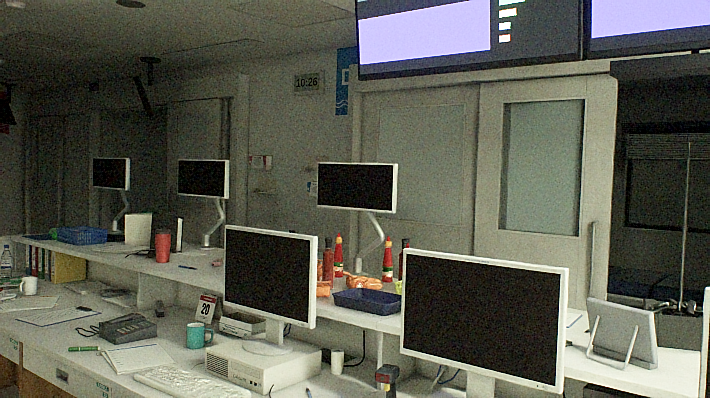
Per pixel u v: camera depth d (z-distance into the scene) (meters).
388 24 2.302
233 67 5.655
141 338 2.511
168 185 6.149
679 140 6.434
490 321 1.573
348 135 4.568
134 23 4.194
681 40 1.680
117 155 8.201
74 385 2.244
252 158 5.391
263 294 2.141
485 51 2.062
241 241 2.216
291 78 5.160
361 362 2.257
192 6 3.697
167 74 6.355
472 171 4.018
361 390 2.016
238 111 5.408
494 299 1.564
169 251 3.073
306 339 2.559
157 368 2.100
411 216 4.358
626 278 5.088
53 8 3.846
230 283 2.264
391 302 2.245
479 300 1.591
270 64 5.326
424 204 4.284
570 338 1.859
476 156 3.996
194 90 5.810
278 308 2.091
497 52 2.034
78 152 7.664
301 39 4.554
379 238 2.770
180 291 3.147
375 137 4.538
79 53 5.427
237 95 5.398
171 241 3.387
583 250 3.510
